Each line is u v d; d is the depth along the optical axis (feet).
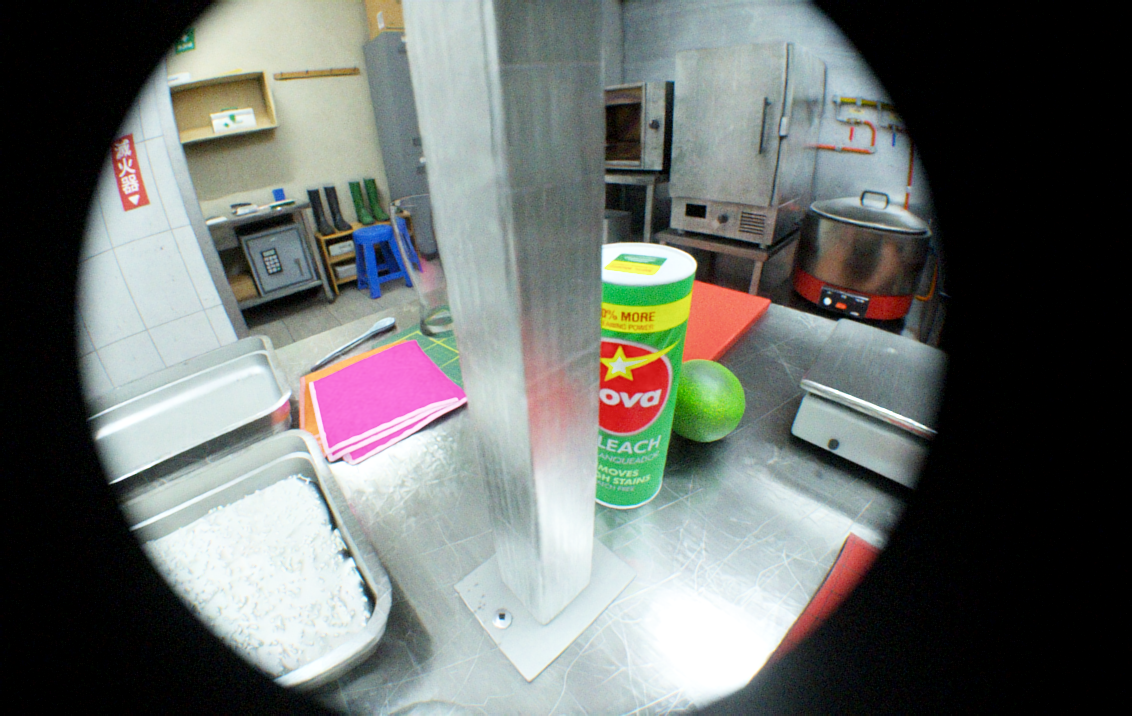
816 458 0.922
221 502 0.898
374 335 1.770
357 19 8.530
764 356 1.357
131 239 3.410
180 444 1.158
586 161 0.342
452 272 0.411
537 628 0.646
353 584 0.720
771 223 4.660
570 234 0.358
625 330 0.655
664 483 0.924
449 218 0.374
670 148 5.751
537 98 0.286
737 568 0.708
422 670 0.597
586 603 0.679
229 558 0.718
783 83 3.862
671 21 6.114
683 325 0.677
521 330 0.357
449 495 0.951
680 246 7.718
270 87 7.914
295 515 0.860
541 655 0.602
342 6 8.204
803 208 5.409
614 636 0.629
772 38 5.053
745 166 4.560
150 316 3.738
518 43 0.260
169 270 3.750
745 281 6.915
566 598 0.659
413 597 0.723
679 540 0.785
